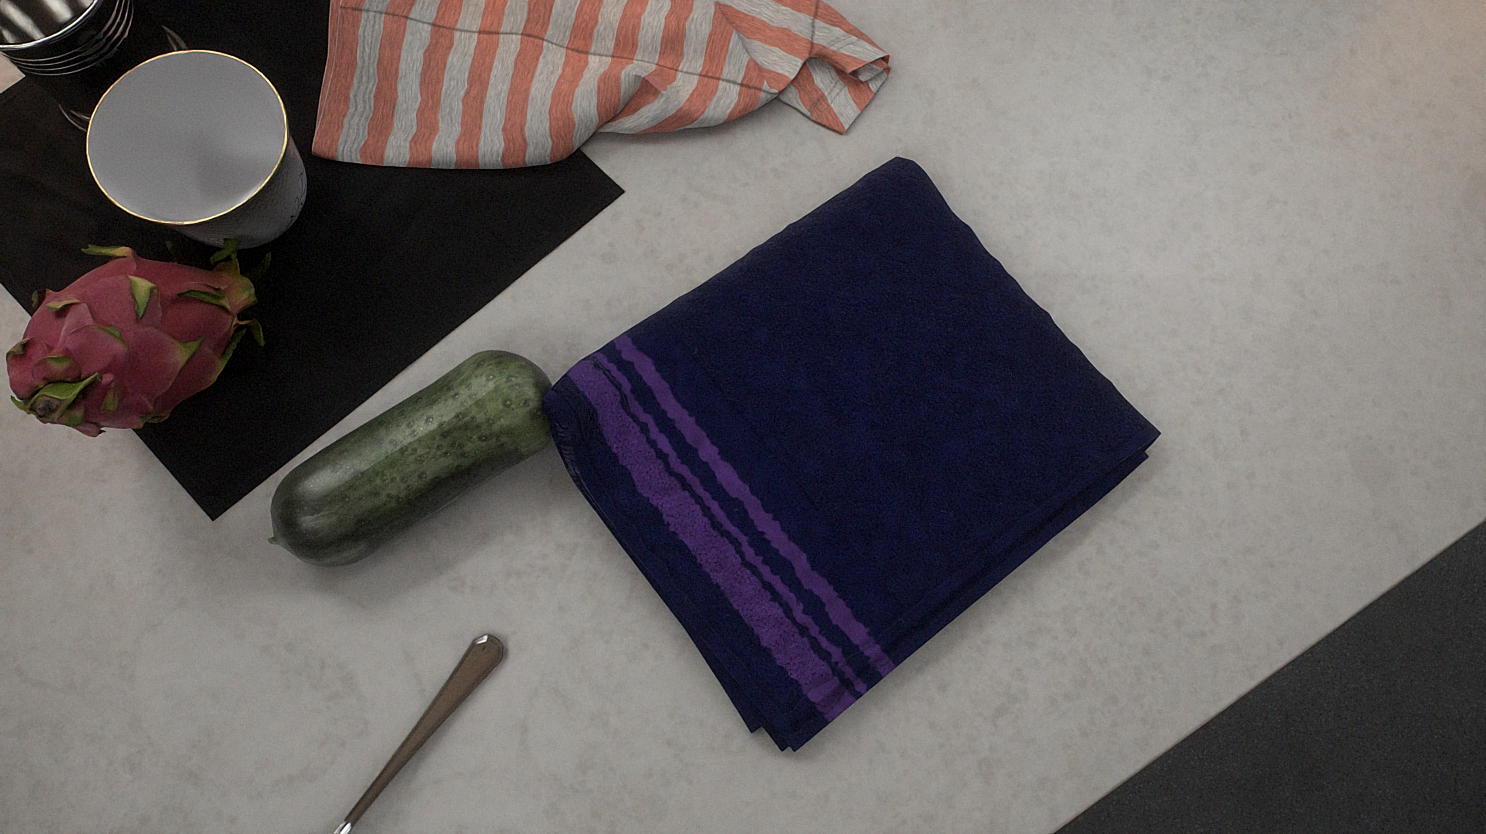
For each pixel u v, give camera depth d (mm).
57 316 510
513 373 550
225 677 562
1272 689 1462
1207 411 606
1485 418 610
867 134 637
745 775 558
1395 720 1458
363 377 597
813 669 555
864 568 566
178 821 546
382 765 554
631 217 622
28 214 612
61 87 574
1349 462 602
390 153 620
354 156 620
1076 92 647
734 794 556
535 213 620
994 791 560
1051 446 583
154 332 522
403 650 567
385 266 611
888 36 652
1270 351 615
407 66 628
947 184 632
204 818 547
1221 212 633
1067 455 582
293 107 631
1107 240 627
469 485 559
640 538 566
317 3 645
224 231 561
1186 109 646
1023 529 573
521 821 550
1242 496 596
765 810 555
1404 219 635
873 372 589
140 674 561
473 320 607
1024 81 648
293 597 571
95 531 576
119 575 572
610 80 611
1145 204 632
